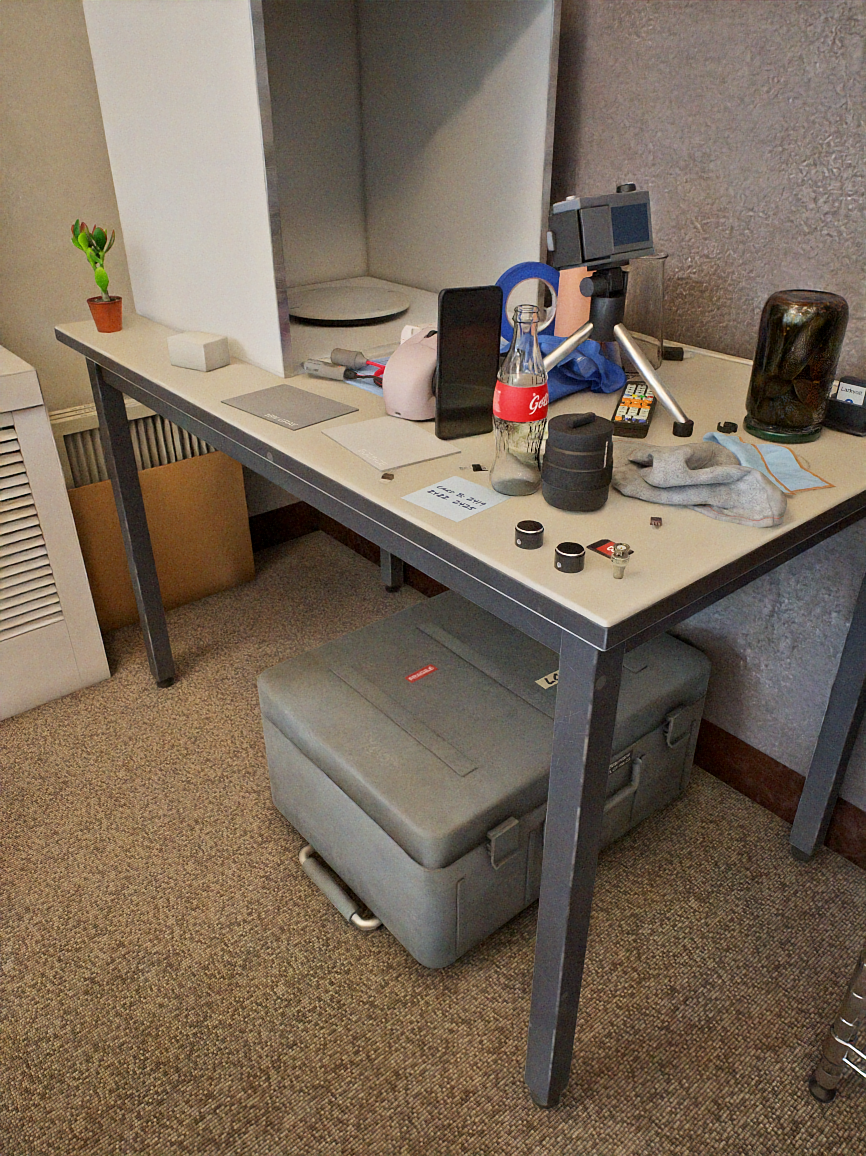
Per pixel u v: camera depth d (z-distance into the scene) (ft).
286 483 3.449
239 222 3.693
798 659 4.395
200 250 4.060
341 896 4.236
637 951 4.060
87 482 5.984
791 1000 3.839
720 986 3.901
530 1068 3.375
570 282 3.867
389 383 3.273
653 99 4.019
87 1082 3.538
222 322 4.122
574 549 2.292
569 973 3.010
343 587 7.017
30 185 5.391
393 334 4.381
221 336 3.962
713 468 2.551
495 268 4.847
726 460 2.746
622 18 4.008
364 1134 3.358
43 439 5.052
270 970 3.982
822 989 3.885
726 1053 3.631
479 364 3.073
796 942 4.098
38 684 5.633
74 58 5.281
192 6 3.435
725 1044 3.665
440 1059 3.615
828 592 4.141
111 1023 3.761
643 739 4.274
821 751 4.195
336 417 3.376
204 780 5.074
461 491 2.756
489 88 4.465
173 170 4.014
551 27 4.018
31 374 4.849
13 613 5.349
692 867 4.493
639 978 3.937
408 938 3.898
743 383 3.738
